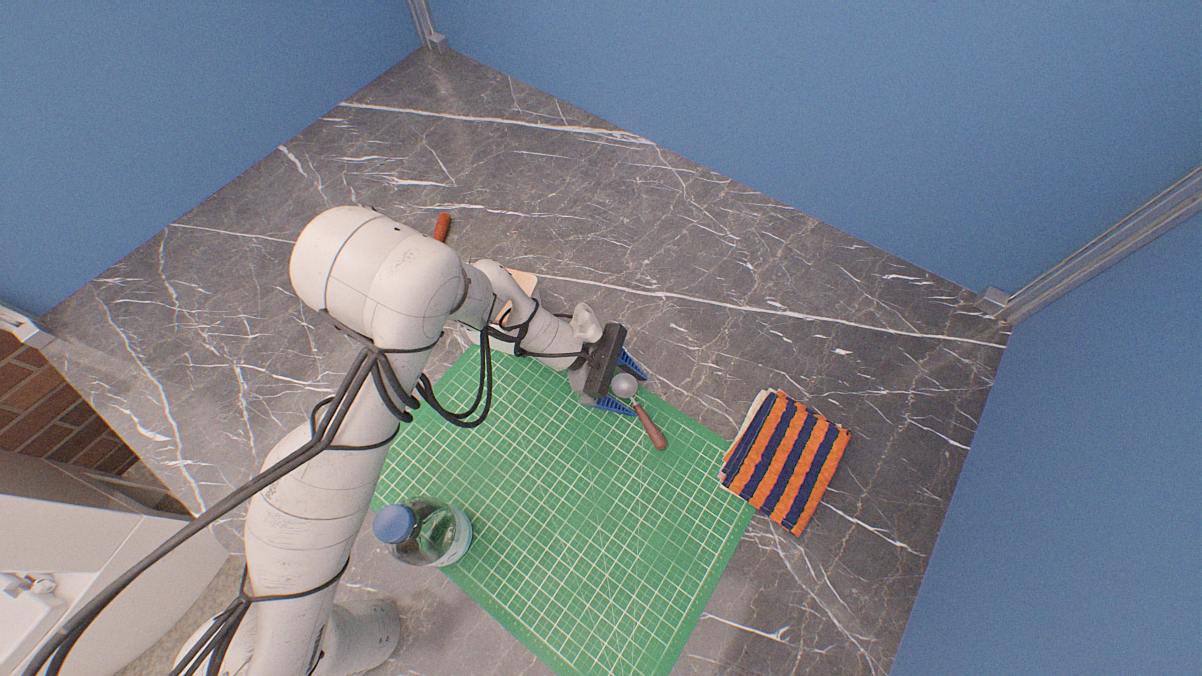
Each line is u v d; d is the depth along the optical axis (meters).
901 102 0.805
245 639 0.450
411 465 0.839
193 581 1.393
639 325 0.963
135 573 0.285
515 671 0.701
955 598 0.656
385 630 0.679
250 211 1.122
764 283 1.004
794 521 0.749
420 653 0.713
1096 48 0.623
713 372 0.913
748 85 0.942
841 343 0.937
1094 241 0.774
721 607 0.734
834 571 0.754
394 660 0.710
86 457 1.493
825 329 0.952
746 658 0.703
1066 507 0.571
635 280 1.014
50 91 0.846
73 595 1.098
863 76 0.809
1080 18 0.612
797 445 0.804
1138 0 0.573
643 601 0.736
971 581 0.646
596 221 1.090
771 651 0.706
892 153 0.875
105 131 0.933
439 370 0.925
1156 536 0.454
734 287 1.001
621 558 0.765
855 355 0.924
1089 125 0.684
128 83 0.924
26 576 1.091
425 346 0.376
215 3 0.970
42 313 0.999
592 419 0.872
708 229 1.073
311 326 0.976
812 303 0.980
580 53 1.130
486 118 1.257
